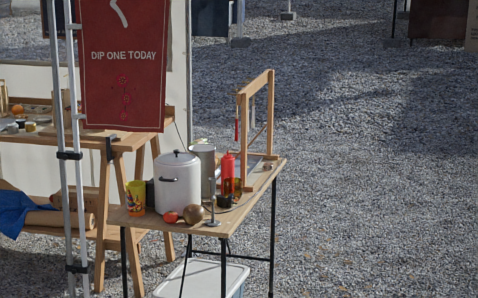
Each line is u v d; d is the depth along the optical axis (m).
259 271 4.441
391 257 4.556
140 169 4.430
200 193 3.276
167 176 3.176
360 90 8.213
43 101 4.573
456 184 5.605
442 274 4.365
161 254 4.696
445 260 4.489
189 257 4.222
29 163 4.889
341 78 8.702
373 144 6.514
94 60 2.861
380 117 7.273
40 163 4.858
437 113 7.262
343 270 4.425
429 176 5.782
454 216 5.090
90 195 4.406
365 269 4.411
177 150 3.214
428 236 4.804
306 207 5.294
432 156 6.187
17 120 4.205
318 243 4.750
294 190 5.591
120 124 2.890
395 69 9.031
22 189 4.983
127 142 3.891
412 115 7.268
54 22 2.849
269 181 3.631
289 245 4.750
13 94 4.747
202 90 8.413
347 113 7.424
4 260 4.682
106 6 2.777
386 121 7.089
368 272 4.383
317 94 8.067
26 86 4.688
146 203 3.307
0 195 4.437
